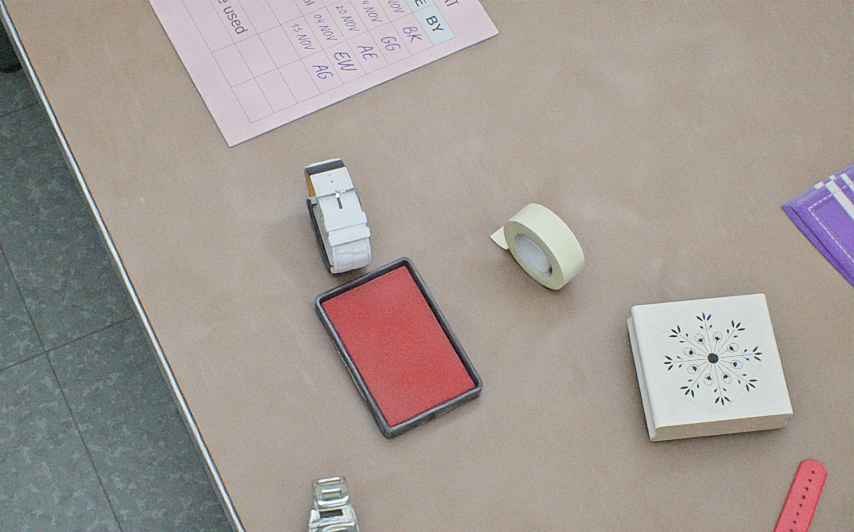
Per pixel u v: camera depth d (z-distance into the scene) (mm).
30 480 1823
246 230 1137
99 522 1807
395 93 1191
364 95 1189
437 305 1105
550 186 1165
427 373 1087
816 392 1107
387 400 1078
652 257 1145
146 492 1824
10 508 1809
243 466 1064
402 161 1167
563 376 1102
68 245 1950
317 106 1181
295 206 1147
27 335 1898
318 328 1108
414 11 1221
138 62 1192
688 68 1214
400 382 1084
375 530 1050
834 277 1145
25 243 1948
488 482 1068
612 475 1074
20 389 1869
